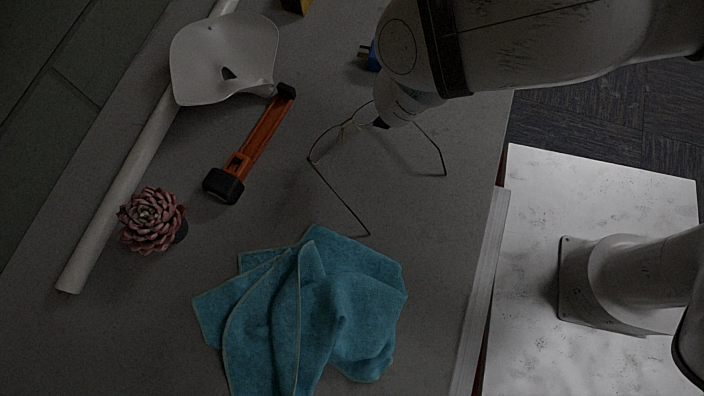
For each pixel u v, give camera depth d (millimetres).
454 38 216
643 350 525
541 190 607
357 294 407
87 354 415
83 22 460
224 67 544
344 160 493
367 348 390
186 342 419
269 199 476
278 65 545
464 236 458
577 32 176
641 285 425
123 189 458
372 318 404
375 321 402
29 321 427
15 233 454
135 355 415
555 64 192
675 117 1558
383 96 367
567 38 179
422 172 487
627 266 445
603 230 584
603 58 184
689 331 279
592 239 579
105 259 451
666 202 598
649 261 411
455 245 454
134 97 529
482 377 517
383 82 366
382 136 505
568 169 619
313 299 406
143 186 483
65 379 407
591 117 1560
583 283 497
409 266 446
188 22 573
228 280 435
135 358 414
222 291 435
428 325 424
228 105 523
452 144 500
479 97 524
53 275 445
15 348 418
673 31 184
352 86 532
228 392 402
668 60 1656
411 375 407
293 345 391
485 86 228
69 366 411
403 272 444
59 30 433
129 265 449
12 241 453
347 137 504
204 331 420
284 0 558
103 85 517
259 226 464
